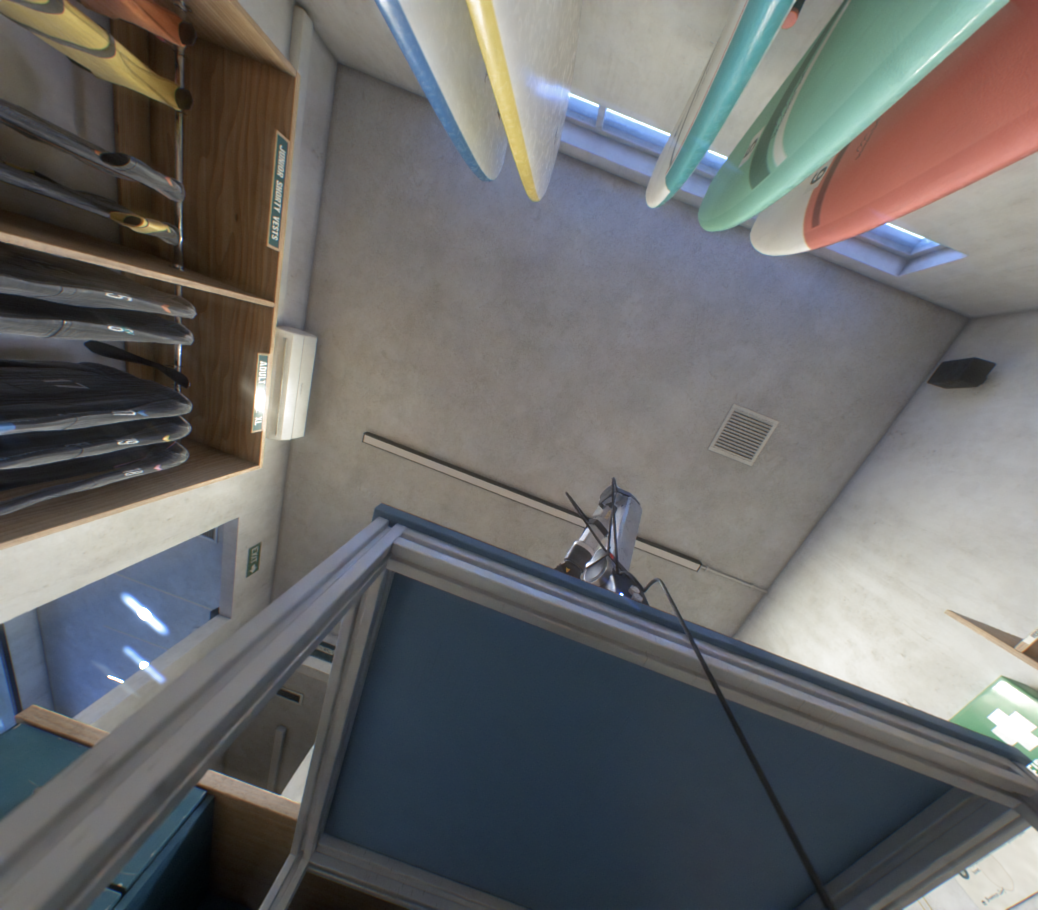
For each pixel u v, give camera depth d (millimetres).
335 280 2291
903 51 498
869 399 2172
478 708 557
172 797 187
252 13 1473
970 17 421
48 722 833
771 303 2066
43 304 938
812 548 2424
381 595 463
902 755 441
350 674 500
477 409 2462
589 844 637
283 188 1289
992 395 1760
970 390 1859
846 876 578
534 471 2563
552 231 2071
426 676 547
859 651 1915
